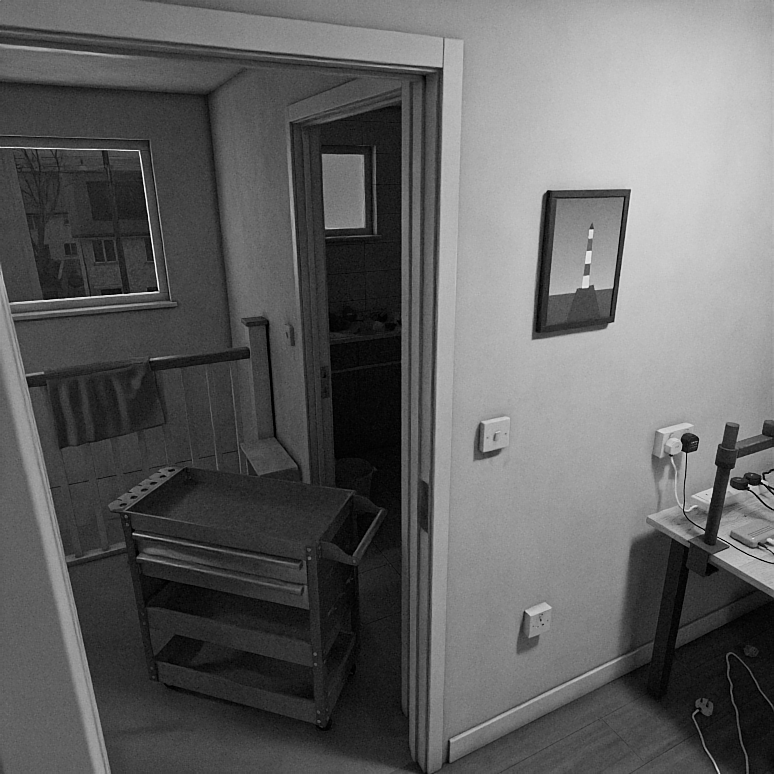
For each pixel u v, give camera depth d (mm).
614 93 1450
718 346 1940
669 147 1585
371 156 4069
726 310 1904
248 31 1033
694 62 1538
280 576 1812
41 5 897
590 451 1800
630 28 1416
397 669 2277
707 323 1879
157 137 3386
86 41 957
